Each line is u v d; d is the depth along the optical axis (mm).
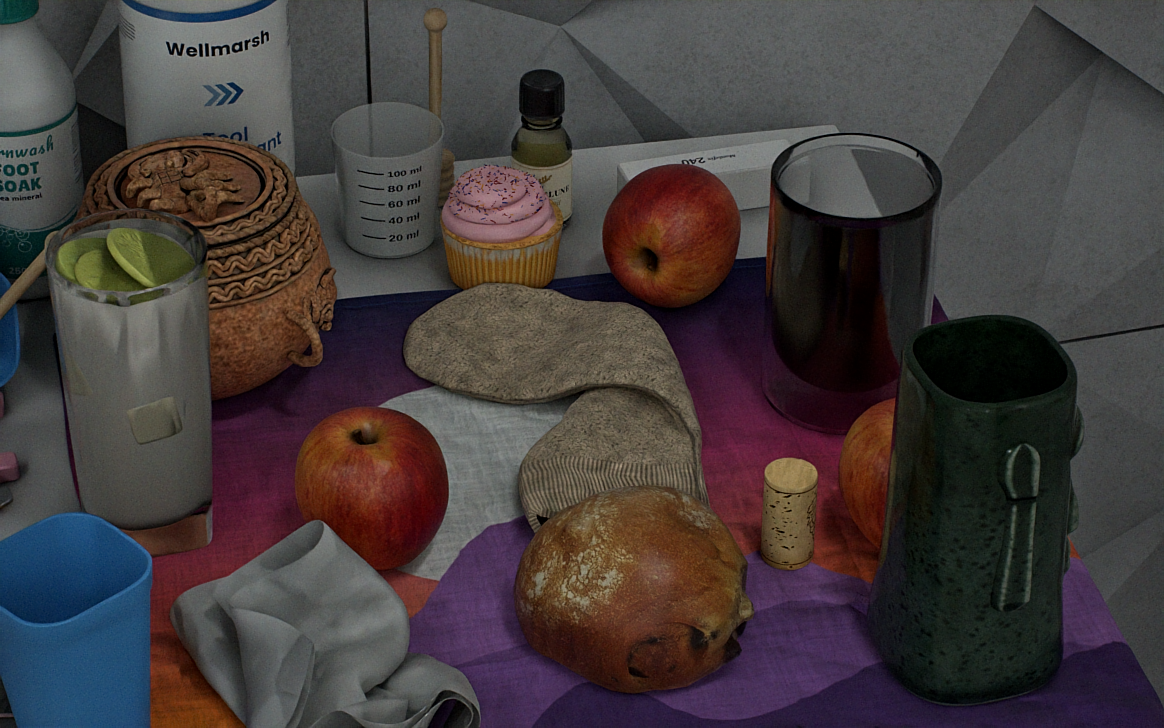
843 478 1518
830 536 1546
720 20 1878
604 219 1689
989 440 1375
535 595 1453
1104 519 2139
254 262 1570
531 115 1730
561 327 1672
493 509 1562
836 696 1454
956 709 1447
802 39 1890
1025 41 1903
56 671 1342
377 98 1860
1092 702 1449
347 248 1750
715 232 1667
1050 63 1930
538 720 1437
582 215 1781
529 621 1461
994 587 1413
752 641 1484
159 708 1439
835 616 1498
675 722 1437
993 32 1893
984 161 1954
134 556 1369
